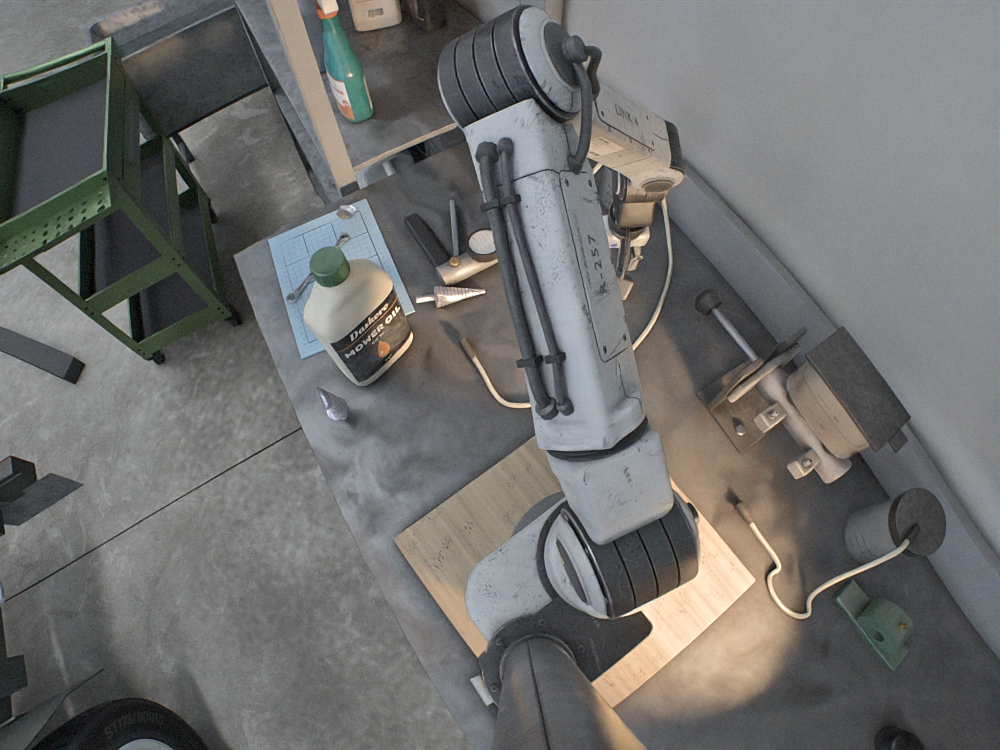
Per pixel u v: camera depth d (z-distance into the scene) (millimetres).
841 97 448
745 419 674
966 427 487
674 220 805
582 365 266
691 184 720
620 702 548
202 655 1346
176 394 1681
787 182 587
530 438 676
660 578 296
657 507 291
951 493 529
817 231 583
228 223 1971
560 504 445
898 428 472
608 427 269
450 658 573
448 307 753
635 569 291
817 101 478
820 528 619
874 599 549
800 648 560
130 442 1613
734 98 586
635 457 278
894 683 531
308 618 1402
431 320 745
